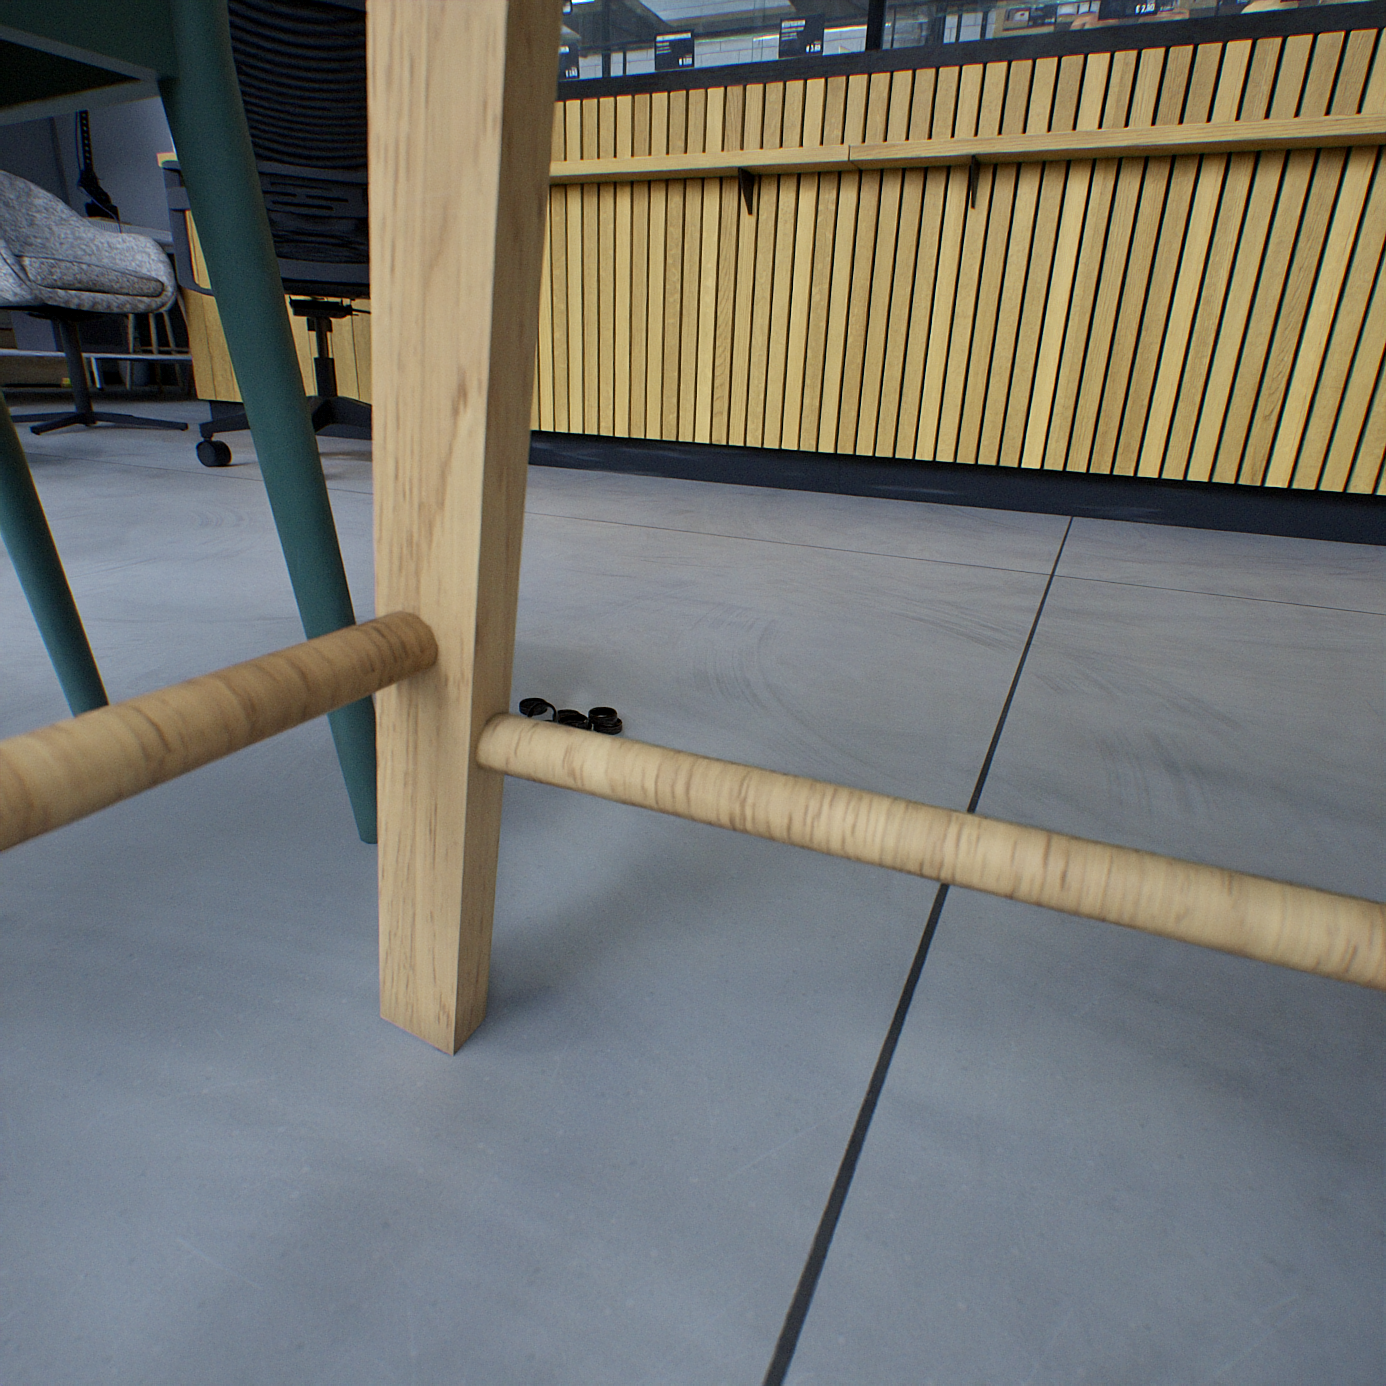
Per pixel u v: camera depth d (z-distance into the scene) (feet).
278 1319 0.919
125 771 0.649
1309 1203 1.097
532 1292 0.956
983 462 6.501
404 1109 1.180
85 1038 1.279
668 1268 0.987
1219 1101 1.248
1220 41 5.249
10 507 2.060
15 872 1.669
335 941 1.510
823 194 6.399
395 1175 1.085
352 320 9.520
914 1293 0.971
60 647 2.228
